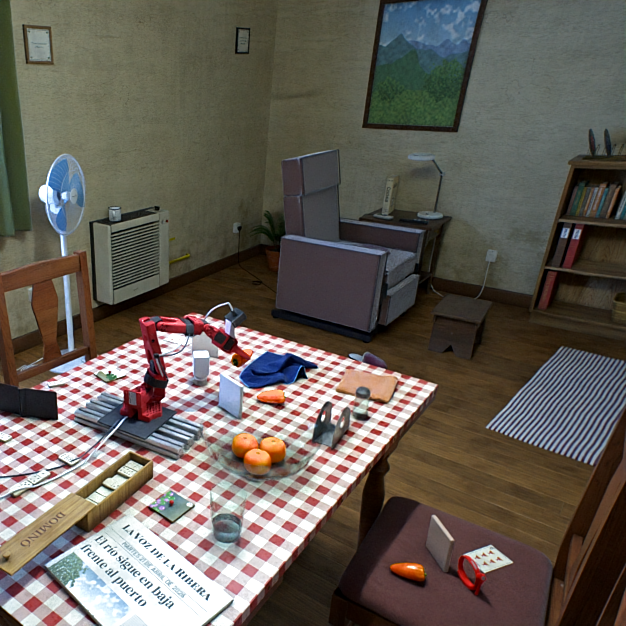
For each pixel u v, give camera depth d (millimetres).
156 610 1030
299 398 1704
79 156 3726
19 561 1072
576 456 2775
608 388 3365
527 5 3992
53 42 3384
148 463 1342
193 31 4251
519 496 2523
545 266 4045
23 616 1031
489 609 1426
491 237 4479
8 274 2117
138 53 3898
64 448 1474
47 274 2243
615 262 4068
